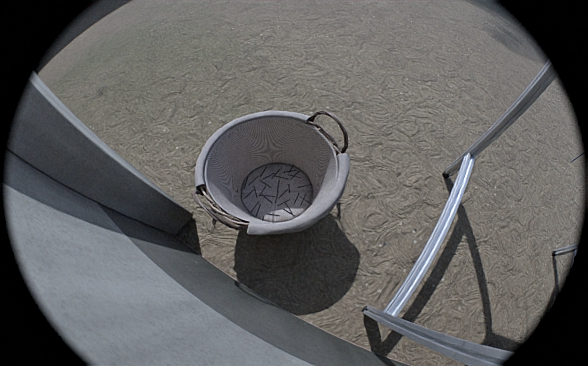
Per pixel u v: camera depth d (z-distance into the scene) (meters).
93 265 0.221
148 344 0.158
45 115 0.243
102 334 0.122
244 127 0.780
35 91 0.199
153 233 0.648
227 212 0.699
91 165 0.399
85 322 0.119
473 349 0.197
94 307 0.149
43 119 0.243
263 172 0.951
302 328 0.619
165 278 0.377
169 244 0.667
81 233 0.266
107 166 0.442
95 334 0.115
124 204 0.551
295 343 0.435
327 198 0.654
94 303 0.155
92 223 0.336
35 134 0.240
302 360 0.342
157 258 0.456
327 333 0.717
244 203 0.908
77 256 0.205
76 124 0.360
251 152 0.885
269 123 0.795
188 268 0.558
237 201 0.872
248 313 0.490
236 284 0.750
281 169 0.957
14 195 0.156
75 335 0.094
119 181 0.497
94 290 0.176
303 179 0.940
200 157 0.705
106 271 0.235
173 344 0.188
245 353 0.267
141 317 0.199
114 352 0.112
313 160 0.860
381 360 0.595
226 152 0.800
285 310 0.781
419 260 0.647
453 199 0.694
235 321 0.387
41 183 0.258
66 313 0.108
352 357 0.508
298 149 0.876
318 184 0.872
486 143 0.668
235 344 0.282
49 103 0.239
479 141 0.691
